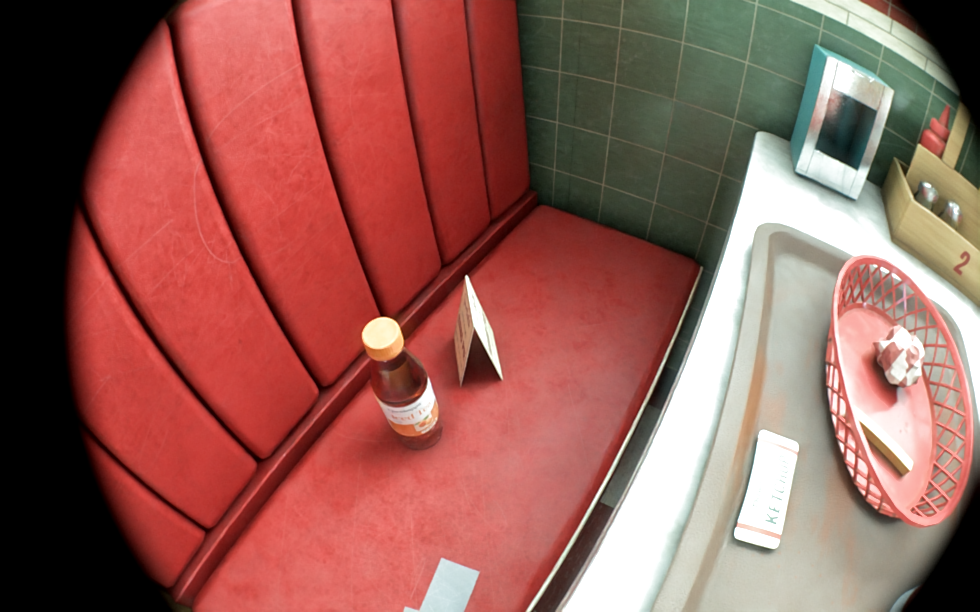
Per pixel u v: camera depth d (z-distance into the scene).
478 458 0.542
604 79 0.692
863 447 0.187
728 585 0.182
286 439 0.524
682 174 0.741
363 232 0.547
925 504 0.176
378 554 0.441
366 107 0.470
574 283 0.763
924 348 0.272
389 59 0.467
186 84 0.253
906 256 0.398
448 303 0.724
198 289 0.341
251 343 0.425
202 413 0.374
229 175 0.338
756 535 0.196
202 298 0.349
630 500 0.224
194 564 0.359
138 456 0.282
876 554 0.174
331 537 0.447
